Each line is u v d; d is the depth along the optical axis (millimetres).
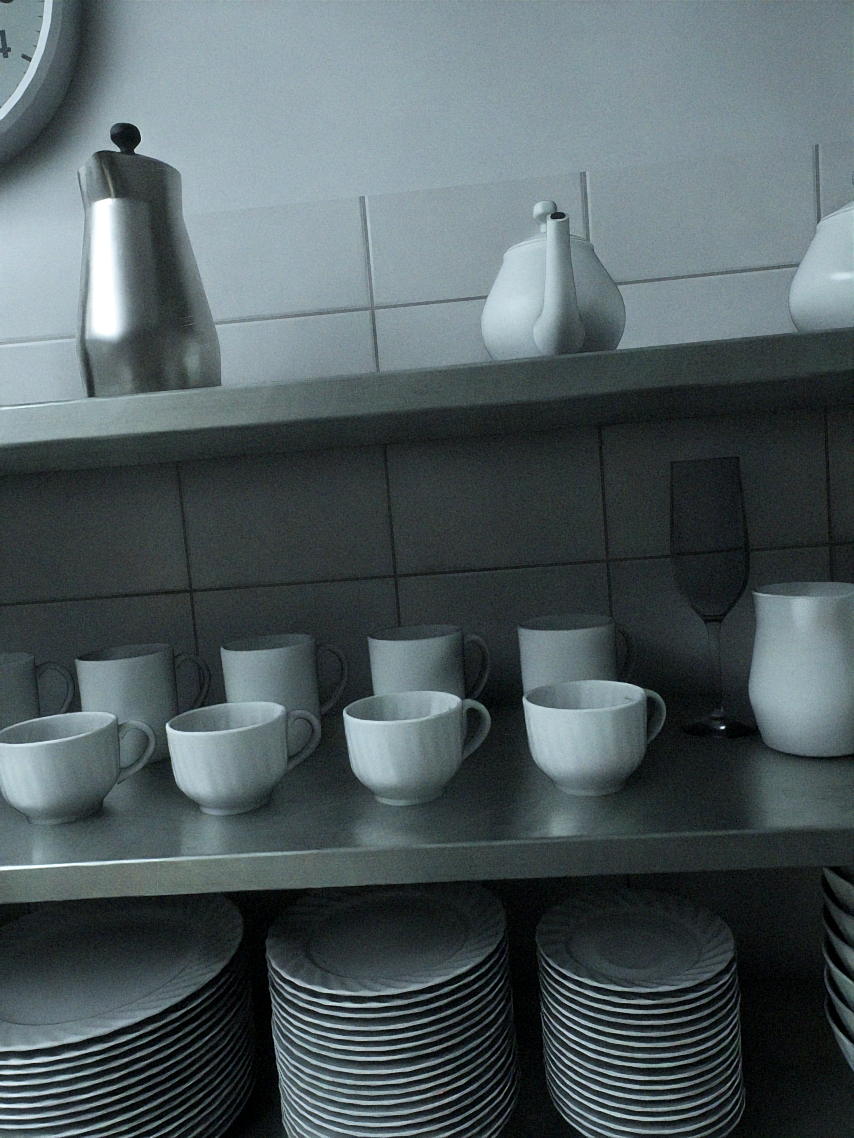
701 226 784
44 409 516
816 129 770
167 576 851
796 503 800
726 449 800
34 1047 596
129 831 586
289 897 872
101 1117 619
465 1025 622
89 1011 656
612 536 815
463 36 784
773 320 787
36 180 824
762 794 561
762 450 798
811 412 792
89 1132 614
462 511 823
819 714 607
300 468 831
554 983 649
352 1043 612
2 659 798
